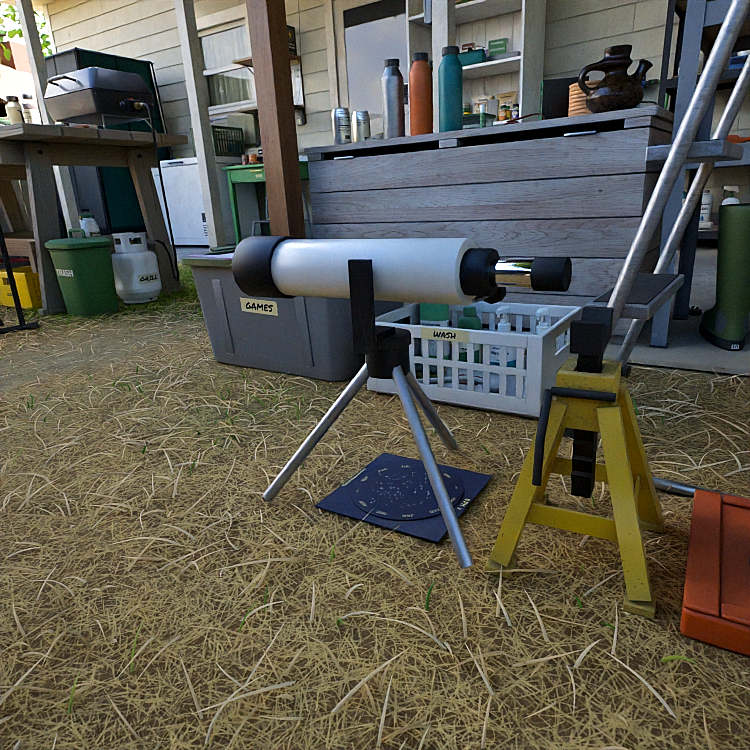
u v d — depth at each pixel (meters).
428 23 2.956
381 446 1.034
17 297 2.159
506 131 1.593
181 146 6.494
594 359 0.633
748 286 1.438
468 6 3.962
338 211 1.983
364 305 0.702
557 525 0.651
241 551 0.746
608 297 1.000
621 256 1.514
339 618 0.622
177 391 1.400
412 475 0.909
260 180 5.253
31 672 0.572
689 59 1.349
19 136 2.219
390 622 0.612
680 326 1.762
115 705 0.531
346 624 0.613
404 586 0.667
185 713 0.518
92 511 0.866
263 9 1.812
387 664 0.558
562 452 0.976
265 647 0.587
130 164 2.713
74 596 0.678
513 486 0.877
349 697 0.518
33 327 2.212
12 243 3.130
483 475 0.902
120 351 1.821
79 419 1.255
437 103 3.031
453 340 1.148
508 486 0.878
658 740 0.471
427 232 1.812
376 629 0.603
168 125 6.525
